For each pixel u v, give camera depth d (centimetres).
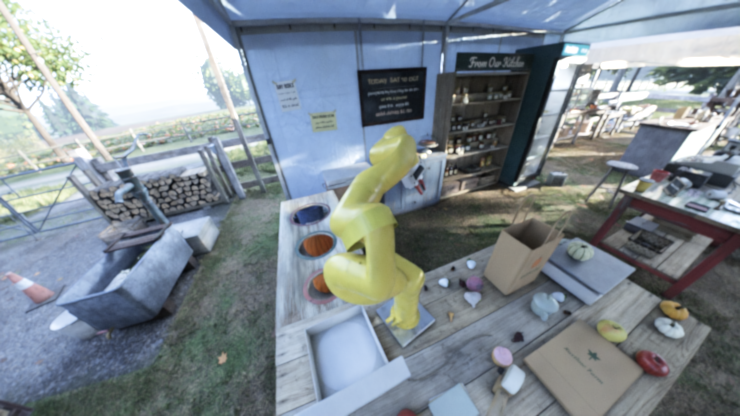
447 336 72.2
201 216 315.9
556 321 71.7
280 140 210.0
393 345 71.2
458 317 77.8
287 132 208.5
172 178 295.1
